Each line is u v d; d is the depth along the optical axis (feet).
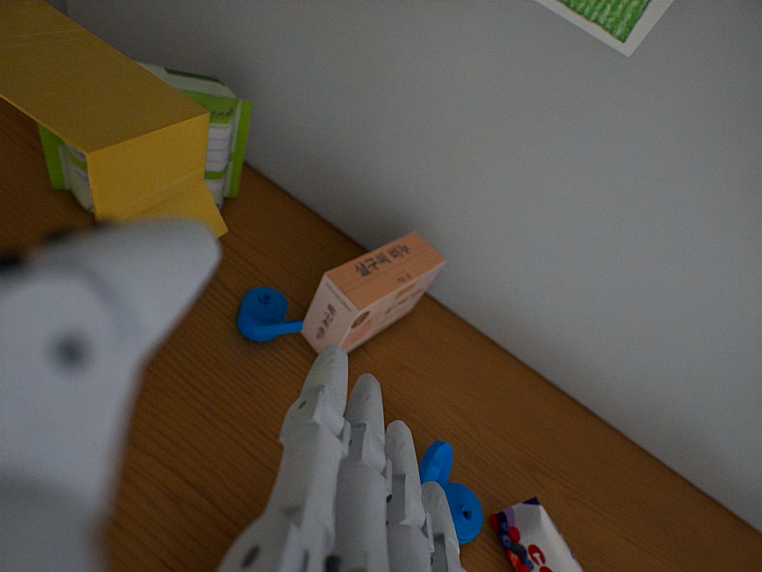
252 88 1.102
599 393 1.080
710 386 0.931
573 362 1.068
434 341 1.061
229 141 0.933
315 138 1.089
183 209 0.549
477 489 0.846
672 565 0.903
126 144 0.423
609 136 0.775
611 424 1.113
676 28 0.659
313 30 0.940
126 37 1.222
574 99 0.771
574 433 1.037
